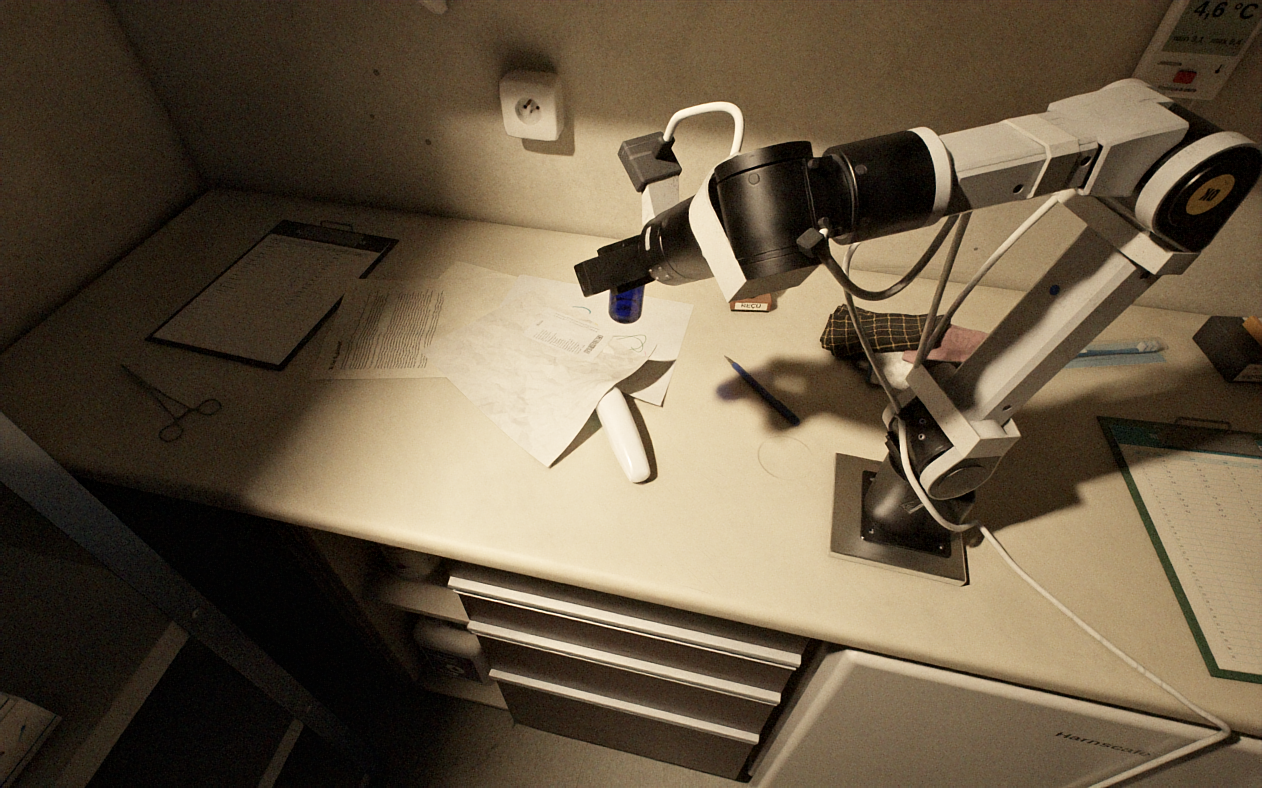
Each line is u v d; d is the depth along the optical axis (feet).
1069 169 1.229
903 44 2.557
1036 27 2.417
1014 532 2.290
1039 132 1.223
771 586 2.159
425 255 3.449
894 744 2.654
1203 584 2.136
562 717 3.993
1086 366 2.841
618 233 3.517
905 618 2.081
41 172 3.054
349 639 3.844
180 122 3.656
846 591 2.145
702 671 2.910
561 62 2.918
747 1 2.574
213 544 3.193
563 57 2.900
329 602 3.430
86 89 3.191
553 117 2.971
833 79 2.708
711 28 2.675
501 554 2.254
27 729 2.034
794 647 2.510
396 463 2.517
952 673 2.138
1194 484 2.404
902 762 2.787
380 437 2.606
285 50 3.187
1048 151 1.194
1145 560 2.212
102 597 2.435
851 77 2.687
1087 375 2.809
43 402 2.750
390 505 2.387
